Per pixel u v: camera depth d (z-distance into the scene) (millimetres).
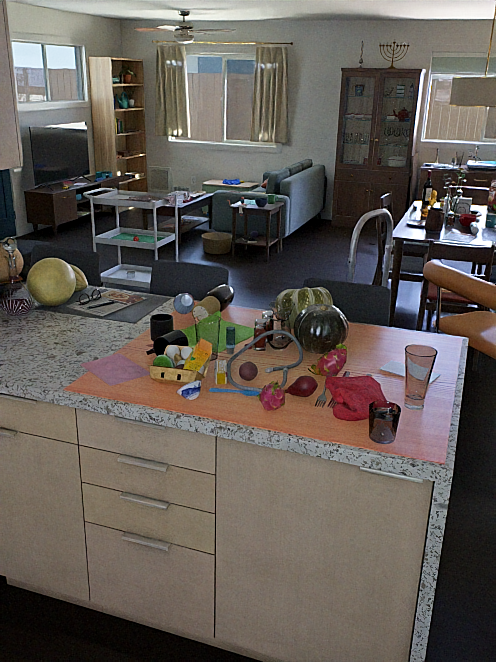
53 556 2268
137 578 2170
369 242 7814
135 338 2393
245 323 2565
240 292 5905
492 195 5750
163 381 2012
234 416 1865
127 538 2093
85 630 2309
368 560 1843
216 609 2099
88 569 2232
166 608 2171
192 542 2038
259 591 2014
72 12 8045
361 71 7858
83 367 2156
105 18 8714
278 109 8660
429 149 8290
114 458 2028
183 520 2020
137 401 1936
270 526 1917
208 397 1971
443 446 1742
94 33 8527
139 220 8652
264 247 7468
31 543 2282
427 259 4294
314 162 8816
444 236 4785
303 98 8587
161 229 7604
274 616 2028
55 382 2048
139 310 2680
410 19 7796
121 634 2295
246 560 1990
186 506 2003
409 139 7939
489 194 5796
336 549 1867
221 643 2240
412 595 1834
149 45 9028
